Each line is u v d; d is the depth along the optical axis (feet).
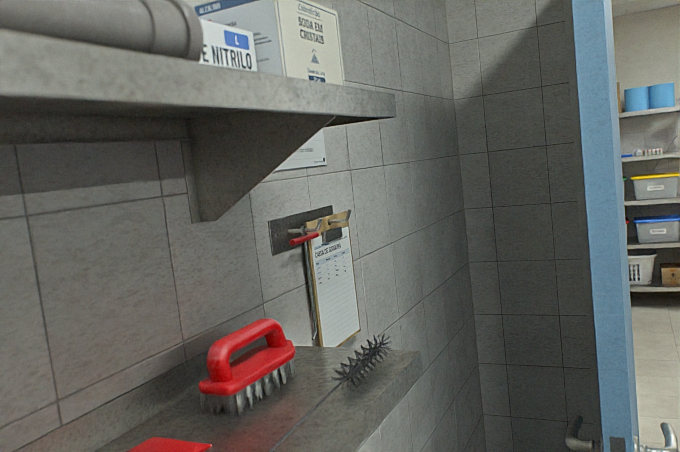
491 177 6.275
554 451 6.392
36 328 1.809
